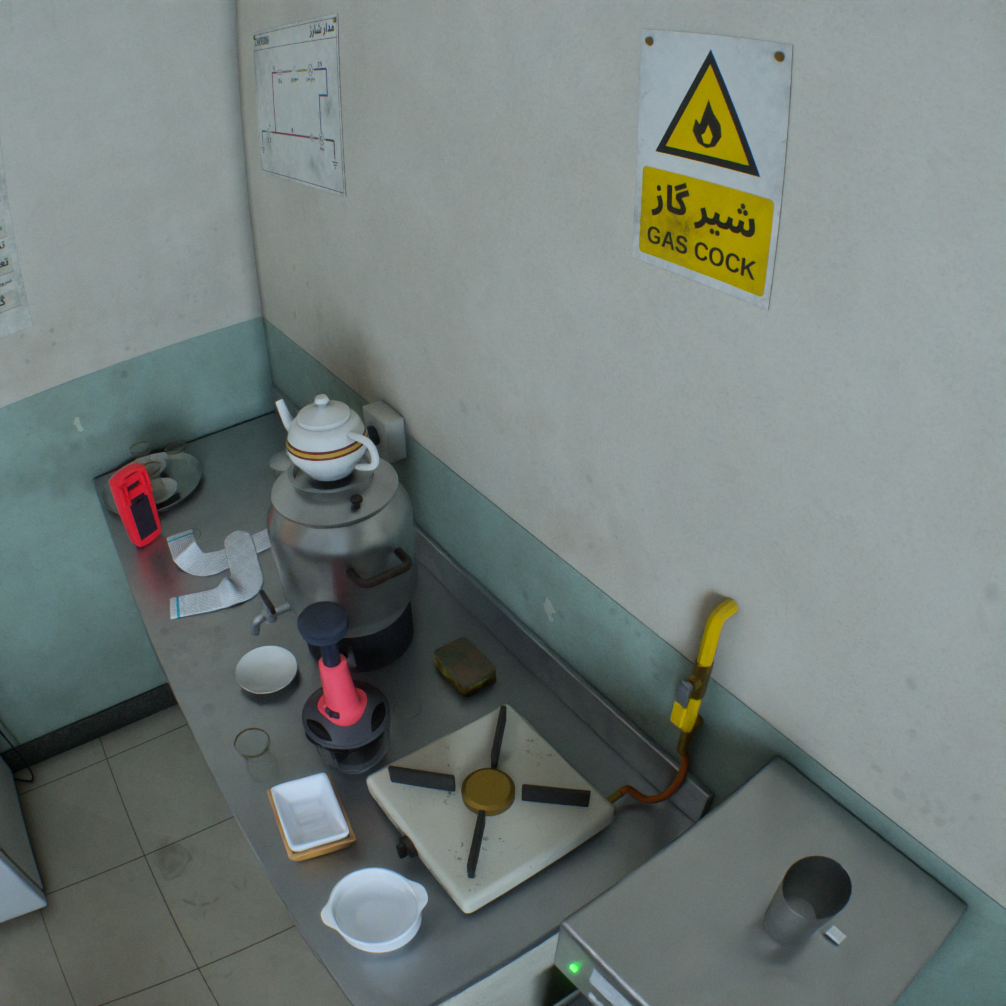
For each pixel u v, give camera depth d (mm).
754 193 574
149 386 1706
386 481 1102
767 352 632
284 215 1466
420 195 1006
